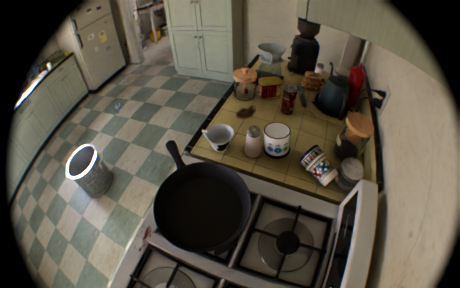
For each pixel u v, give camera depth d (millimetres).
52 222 1471
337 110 811
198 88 2463
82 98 2546
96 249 1377
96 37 2033
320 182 637
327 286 418
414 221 290
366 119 597
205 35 2010
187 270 528
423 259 215
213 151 735
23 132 1556
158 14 3721
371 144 647
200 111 2210
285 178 671
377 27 204
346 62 1779
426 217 251
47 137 2038
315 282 494
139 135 2050
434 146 266
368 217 414
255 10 1837
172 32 2068
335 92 759
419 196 296
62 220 1496
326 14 232
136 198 1648
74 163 1523
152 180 1744
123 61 2824
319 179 629
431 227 226
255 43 2227
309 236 572
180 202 592
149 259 540
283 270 521
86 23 1703
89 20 1718
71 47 1850
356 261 361
